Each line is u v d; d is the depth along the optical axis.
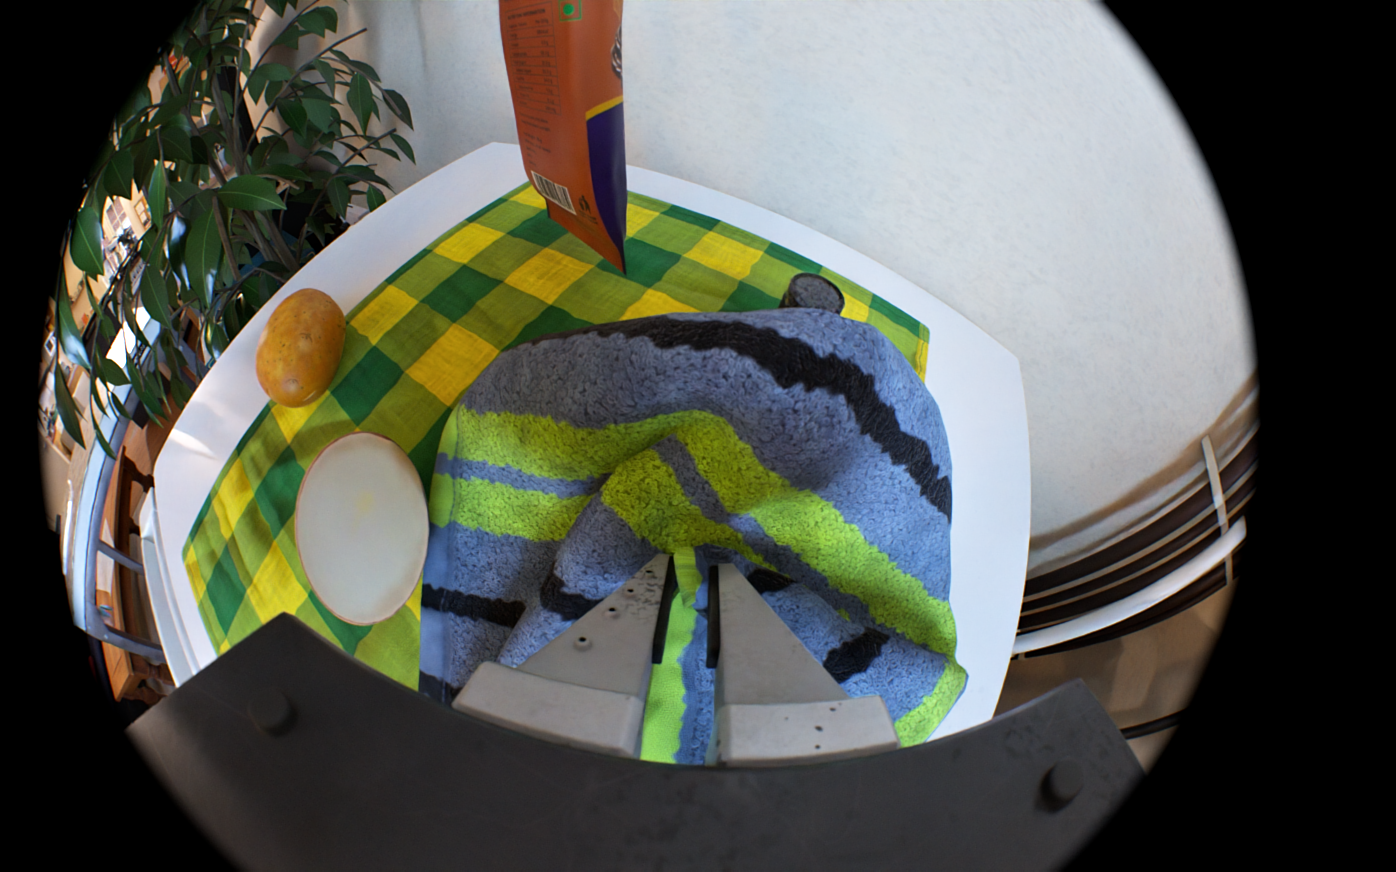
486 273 0.175
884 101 0.144
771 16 0.134
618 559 0.086
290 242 0.477
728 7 0.140
